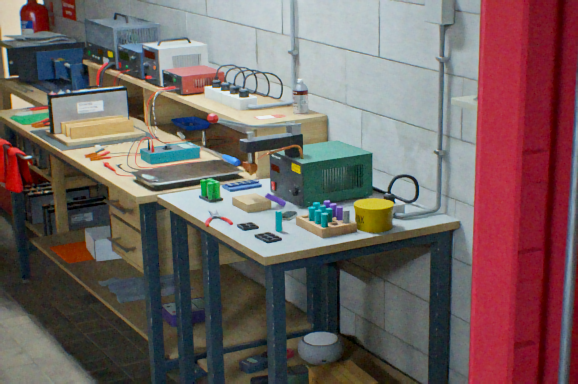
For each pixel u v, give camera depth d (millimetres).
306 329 4153
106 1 5497
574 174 947
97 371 4274
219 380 3637
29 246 5137
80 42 5708
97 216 5532
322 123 3910
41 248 5031
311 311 4139
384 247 3288
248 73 4364
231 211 3485
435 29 3307
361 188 3576
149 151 4063
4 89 5567
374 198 3340
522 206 1018
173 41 4560
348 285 4003
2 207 6209
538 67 983
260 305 4338
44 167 5417
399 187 3616
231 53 4456
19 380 4210
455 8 3211
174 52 4413
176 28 4854
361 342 3998
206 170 3843
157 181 3721
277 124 3483
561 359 1003
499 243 984
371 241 3235
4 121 4829
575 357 1109
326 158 3500
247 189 3713
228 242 3263
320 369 3592
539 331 1076
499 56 940
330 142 3697
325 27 3823
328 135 3934
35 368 4308
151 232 3740
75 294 5040
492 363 1024
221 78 4314
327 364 3626
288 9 4015
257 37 4246
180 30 4823
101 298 4439
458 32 3219
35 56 5437
